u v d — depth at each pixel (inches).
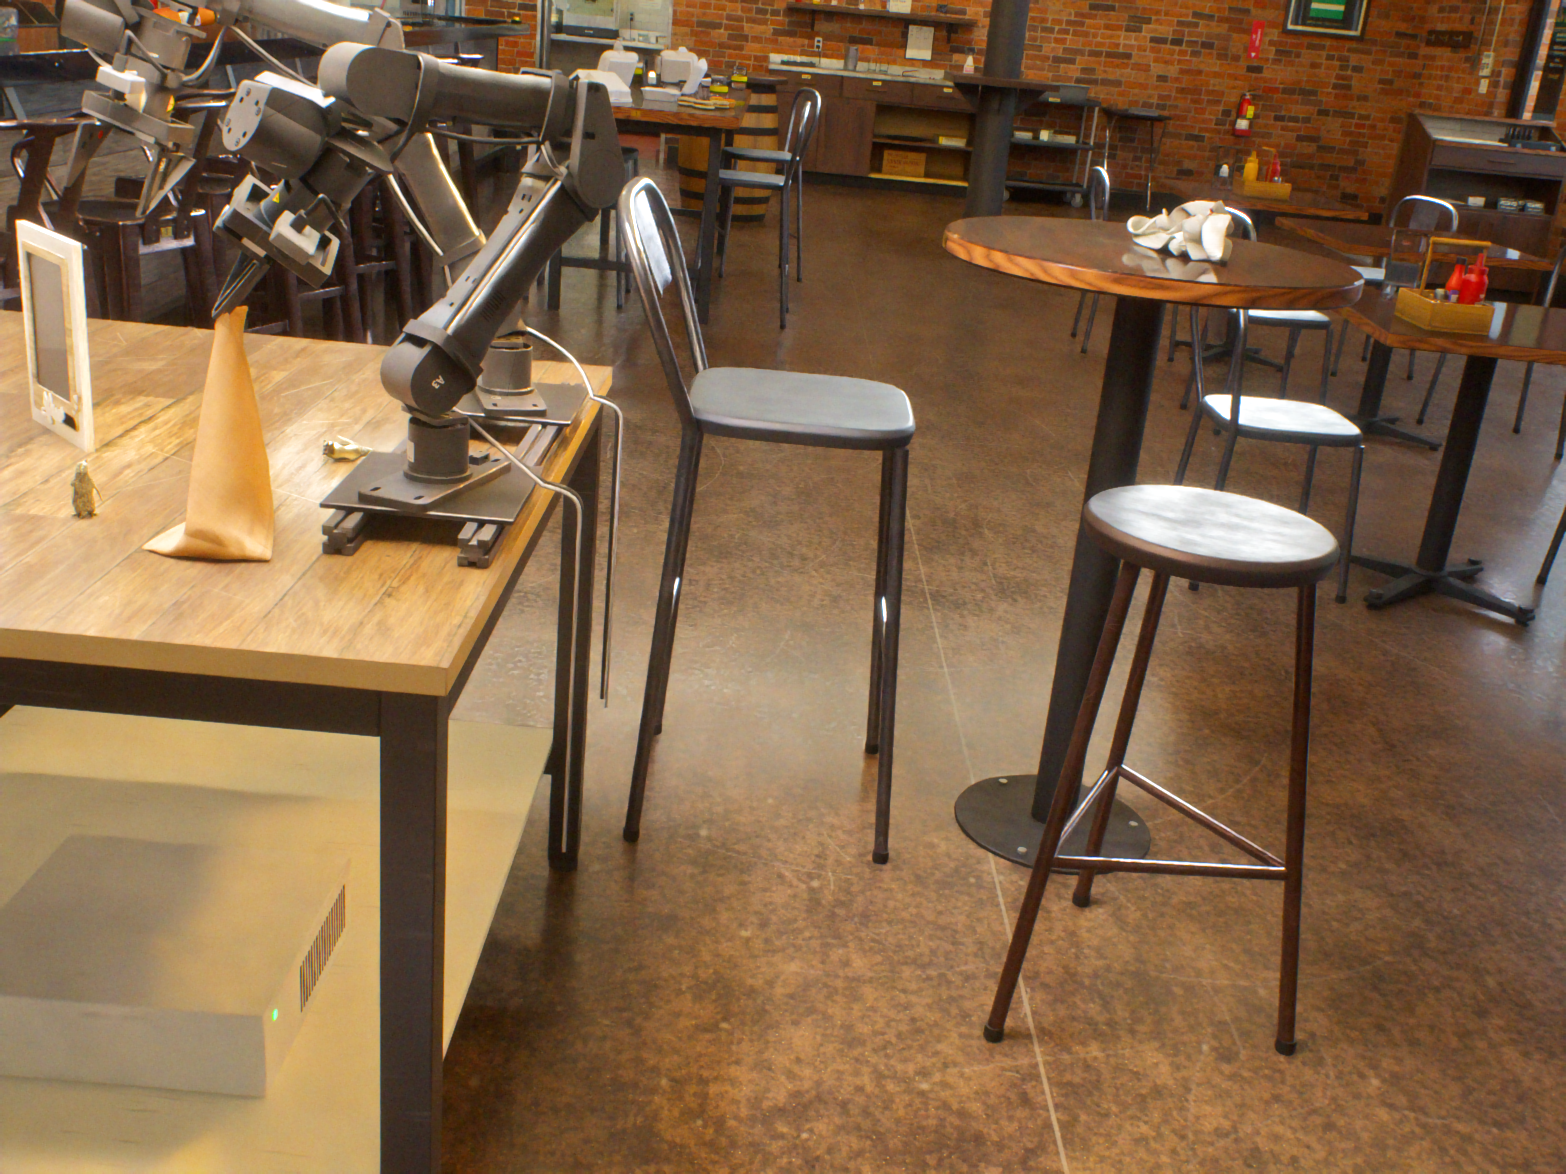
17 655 49.36
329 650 49.69
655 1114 79.27
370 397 79.44
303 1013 68.78
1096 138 529.80
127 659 49.35
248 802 86.53
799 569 158.49
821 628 143.88
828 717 125.84
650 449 195.29
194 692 50.16
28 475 63.06
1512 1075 89.06
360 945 74.85
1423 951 100.72
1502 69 458.41
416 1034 54.68
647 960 91.85
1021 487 194.57
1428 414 258.62
